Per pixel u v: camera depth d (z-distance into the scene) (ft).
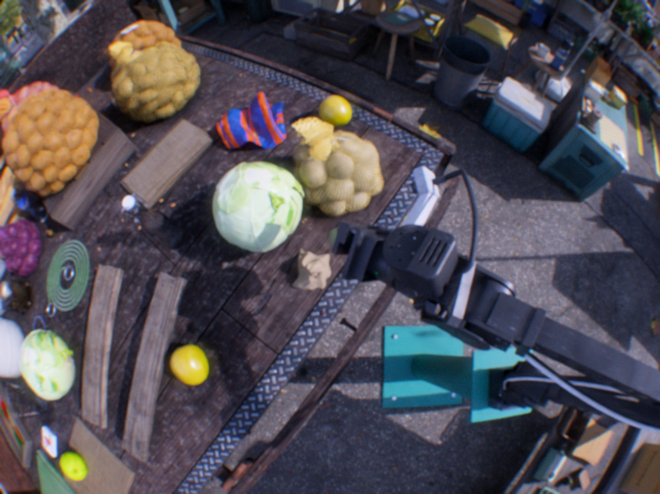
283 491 3.789
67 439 1.666
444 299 1.016
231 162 2.510
